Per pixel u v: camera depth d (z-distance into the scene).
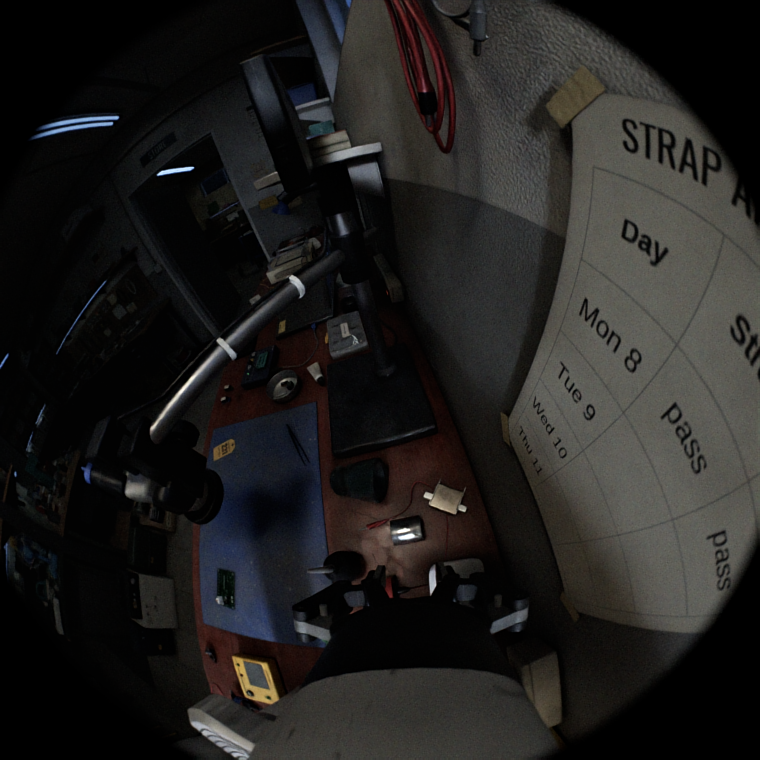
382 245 0.785
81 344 1.730
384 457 0.475
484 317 0.227
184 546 1.071
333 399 0.554
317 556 0.367
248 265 4.459
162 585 0.775
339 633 0.057
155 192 1.304
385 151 0.306
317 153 0.306
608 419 0.086
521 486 0.220
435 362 0.539
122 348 1.507
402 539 0.333
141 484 0.192
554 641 0.105
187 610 0.751
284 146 0.138
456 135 0.122
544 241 0.104
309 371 0.673
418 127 0.165
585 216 0.063
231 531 0.418
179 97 0.497
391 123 0.218
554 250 0.099
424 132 0.162
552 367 0.131
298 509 0.434
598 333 0.083
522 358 0.176
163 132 0.694
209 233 4.400
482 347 0.255
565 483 0.131
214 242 4.187
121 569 0.602
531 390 0.165
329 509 0.427
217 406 0.687
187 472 0.215
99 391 2.440
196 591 0.319
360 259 0.342
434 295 0.382
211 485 0.310
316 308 0.857
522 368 0.180
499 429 0.261
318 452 0.510
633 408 0.067
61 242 0.646
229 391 0.717
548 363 0.135
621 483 0.074
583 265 0.079
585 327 0.092
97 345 1.876
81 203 0.640
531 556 0.197
